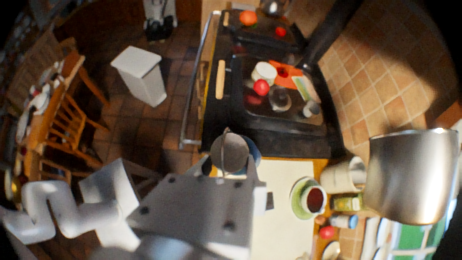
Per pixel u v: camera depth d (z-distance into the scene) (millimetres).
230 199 82
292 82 583
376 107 354
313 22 691
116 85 1511
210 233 59
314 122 526
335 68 579
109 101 1422
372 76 356
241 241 53
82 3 1145
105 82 1505
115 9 1642
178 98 1556
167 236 57
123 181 510
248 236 55
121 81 1541
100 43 1789
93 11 1447
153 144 1340
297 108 535
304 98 560
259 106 509
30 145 362
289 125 505
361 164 383
